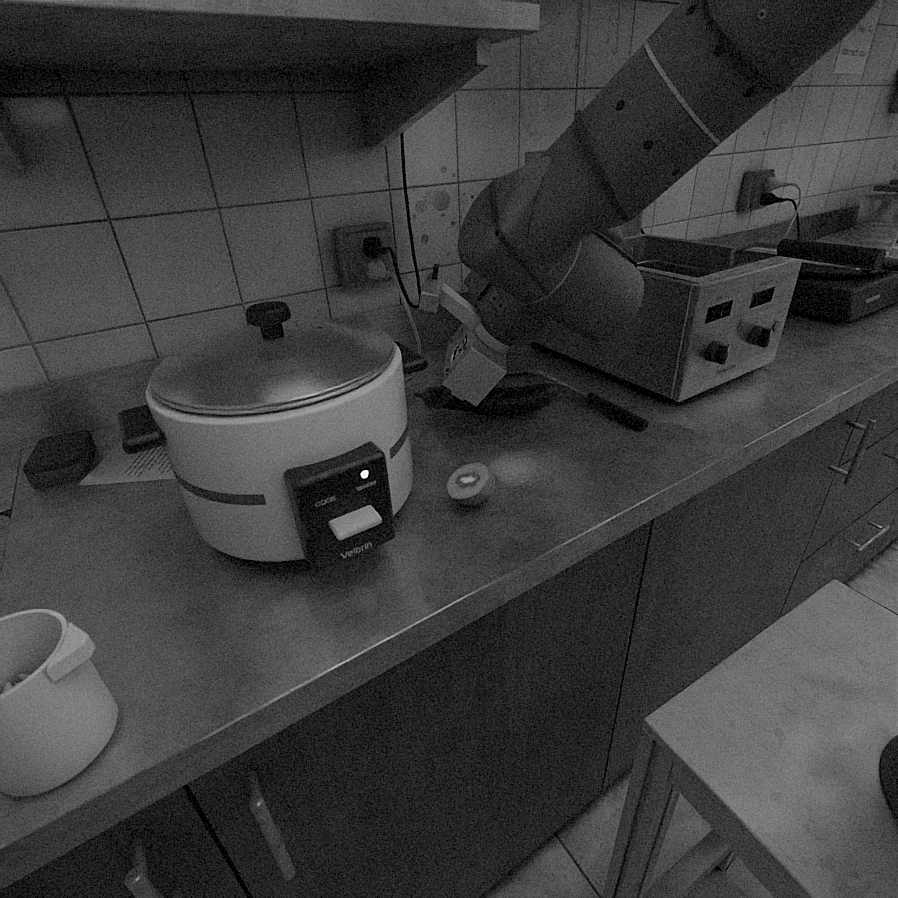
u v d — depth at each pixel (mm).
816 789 477
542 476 670
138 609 508
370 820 629
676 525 759
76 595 528
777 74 381
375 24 489
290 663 447
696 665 1078
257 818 447
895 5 1542
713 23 362
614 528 604
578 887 1024
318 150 856
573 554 578
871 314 1141
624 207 468
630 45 1100
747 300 785
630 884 676
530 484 656
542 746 818
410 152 939
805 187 1671
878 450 1167
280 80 789
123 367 824
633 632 831
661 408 813
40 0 366
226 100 763
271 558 512
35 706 336
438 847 761
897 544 1789
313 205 886
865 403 992
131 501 664
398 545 570
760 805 468
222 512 491
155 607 509
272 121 805
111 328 799
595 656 790
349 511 484
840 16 350
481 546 562
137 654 463
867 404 1001
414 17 500
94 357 803
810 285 1106
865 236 1404
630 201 463
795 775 488
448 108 945
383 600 503
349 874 653
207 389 455
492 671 643
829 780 483
